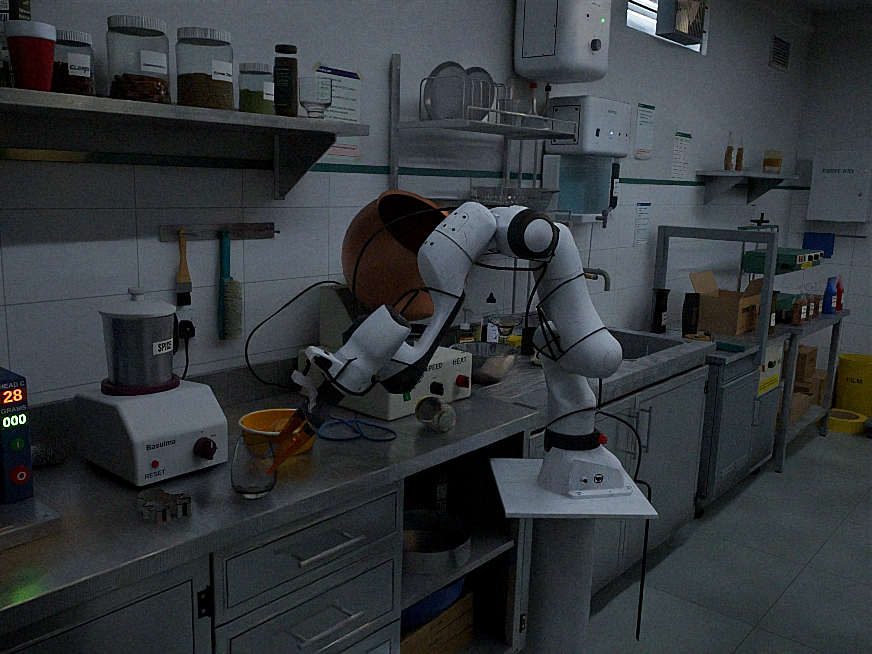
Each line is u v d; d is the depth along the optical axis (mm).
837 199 5210
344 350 1465
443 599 2027
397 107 2381
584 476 1788
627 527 2749
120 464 1505
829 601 2860
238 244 2043
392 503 1706
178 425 1538
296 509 1470
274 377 2153
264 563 1449
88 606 1192
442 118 2371
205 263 1975
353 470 1627
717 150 4398
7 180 1594
